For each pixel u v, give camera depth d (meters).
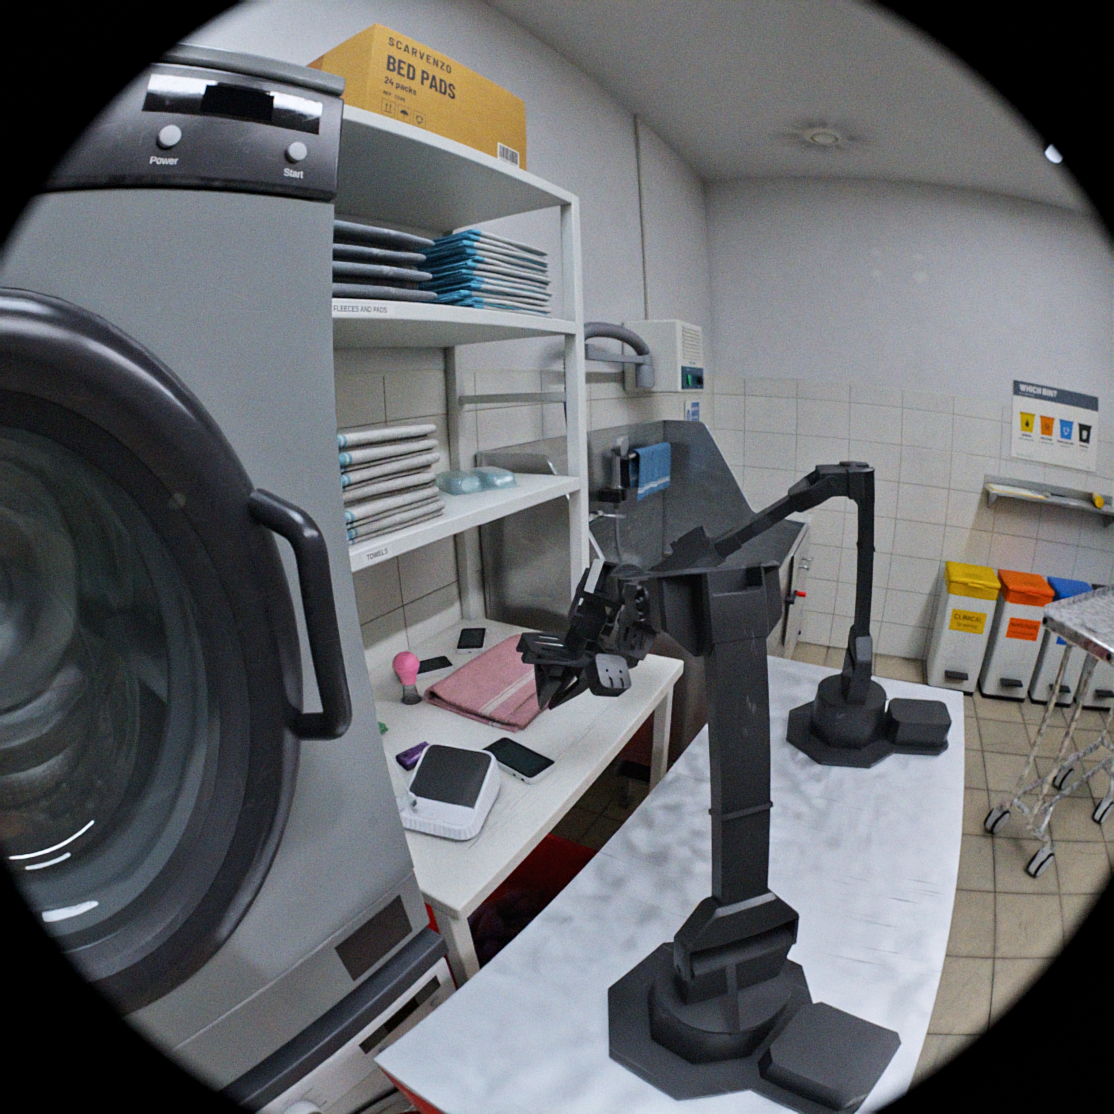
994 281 2.069
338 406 1.020
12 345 0.147
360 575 1.129
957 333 2.286
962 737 0.783
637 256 2.065
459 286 0.837
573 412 1.127
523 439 1.571
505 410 1.482
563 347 1.685
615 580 0.605
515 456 1.333
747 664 0.376
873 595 2.914
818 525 2.993
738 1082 0.315
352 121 0.532
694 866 0.623
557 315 1.632
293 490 0.367
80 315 0.183
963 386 2.353
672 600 0.391
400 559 1.225
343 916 0.429
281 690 0.321
